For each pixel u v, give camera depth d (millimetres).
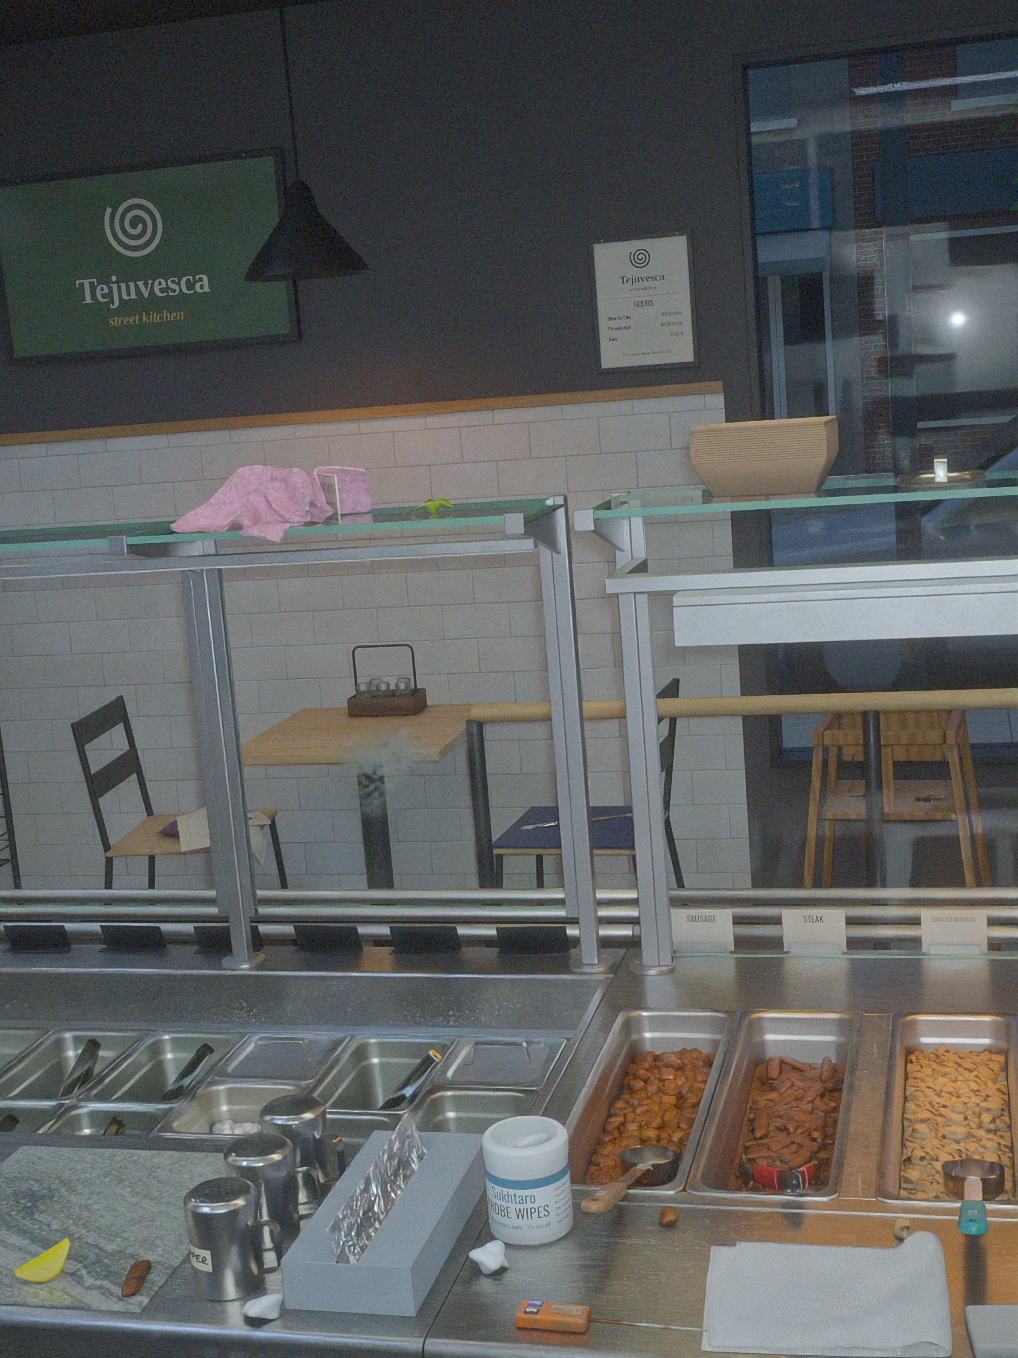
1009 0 4513
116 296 5230
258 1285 1739
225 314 5158
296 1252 1704
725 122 4740
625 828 4731
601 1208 1723
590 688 5130
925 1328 1542
